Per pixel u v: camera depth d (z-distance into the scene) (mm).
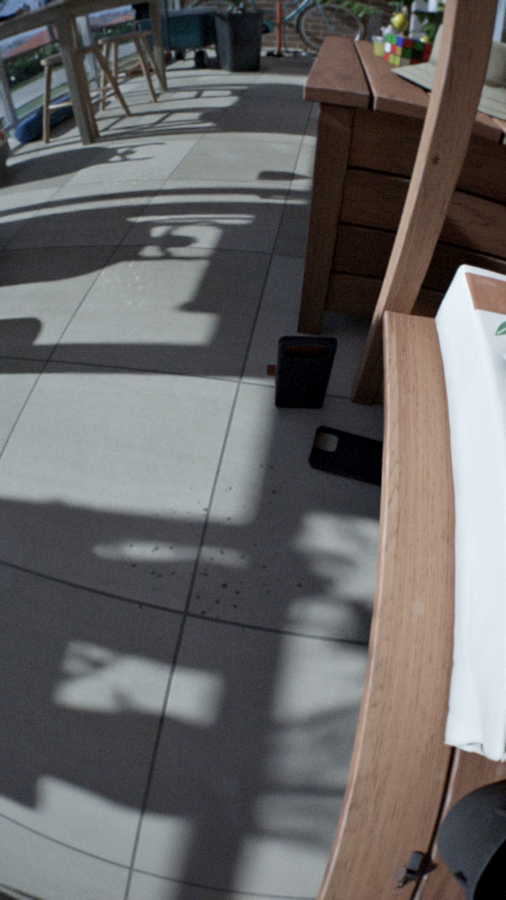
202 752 445
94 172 1187
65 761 430
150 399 700
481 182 424
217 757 442
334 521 592
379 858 221
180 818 399
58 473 636
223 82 1858
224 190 1059
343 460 633
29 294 860
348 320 785
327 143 432
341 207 523
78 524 595
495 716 208
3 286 885
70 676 489
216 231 945
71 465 642
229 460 642
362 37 2379
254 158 1180
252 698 479
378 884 206
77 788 412
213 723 464
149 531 590
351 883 210
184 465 639
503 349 329
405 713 285
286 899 330
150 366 735
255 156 1189
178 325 784
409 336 474
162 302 818
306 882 345
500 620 239
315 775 427
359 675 489
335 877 215
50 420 685
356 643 509
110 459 646
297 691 482
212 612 534
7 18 731
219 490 619
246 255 891
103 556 572
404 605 328
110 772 427
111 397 705
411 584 337
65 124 1591
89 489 622
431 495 376
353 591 543
